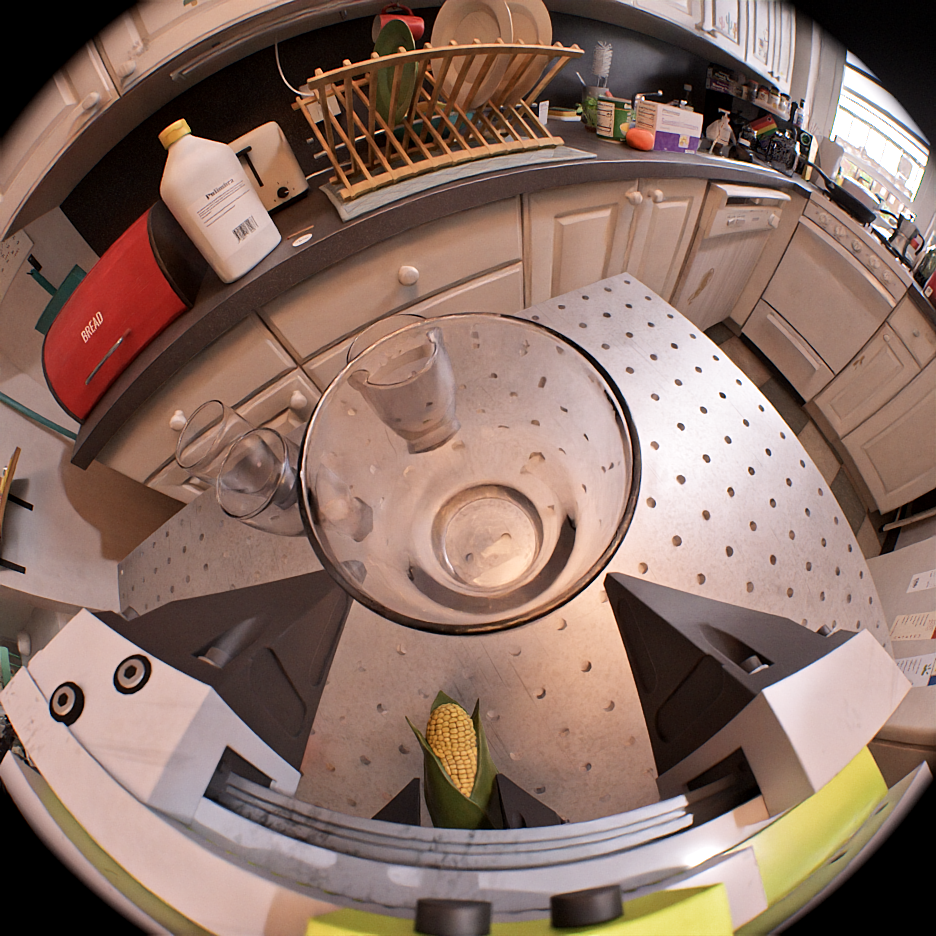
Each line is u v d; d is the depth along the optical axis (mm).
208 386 399
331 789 218
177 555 369
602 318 420
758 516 271
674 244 597
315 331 438
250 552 352
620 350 391
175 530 389
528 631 275
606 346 403
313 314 412
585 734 222
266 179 368
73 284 324
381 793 215
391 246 382
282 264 311
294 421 568
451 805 136
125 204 316
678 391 352
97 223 288
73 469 542
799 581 226
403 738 243
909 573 248
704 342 378
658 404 349
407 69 218
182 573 355
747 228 568
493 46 164
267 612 54
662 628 56
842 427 769
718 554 267
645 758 196
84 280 225
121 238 231
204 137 325
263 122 382
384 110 308
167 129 111
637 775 188
